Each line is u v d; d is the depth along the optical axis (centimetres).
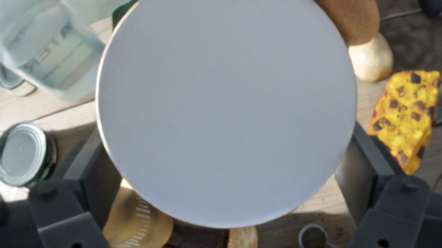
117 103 11.0
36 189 9.2
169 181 11.1
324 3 11.0
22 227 8.7
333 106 11.0
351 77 11.0
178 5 10.9
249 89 11.0
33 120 48.5
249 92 11.0
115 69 11.0
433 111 28.6
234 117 11.0
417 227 6.8
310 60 11.0
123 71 11.0
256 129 11.0
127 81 11.0
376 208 8.2
